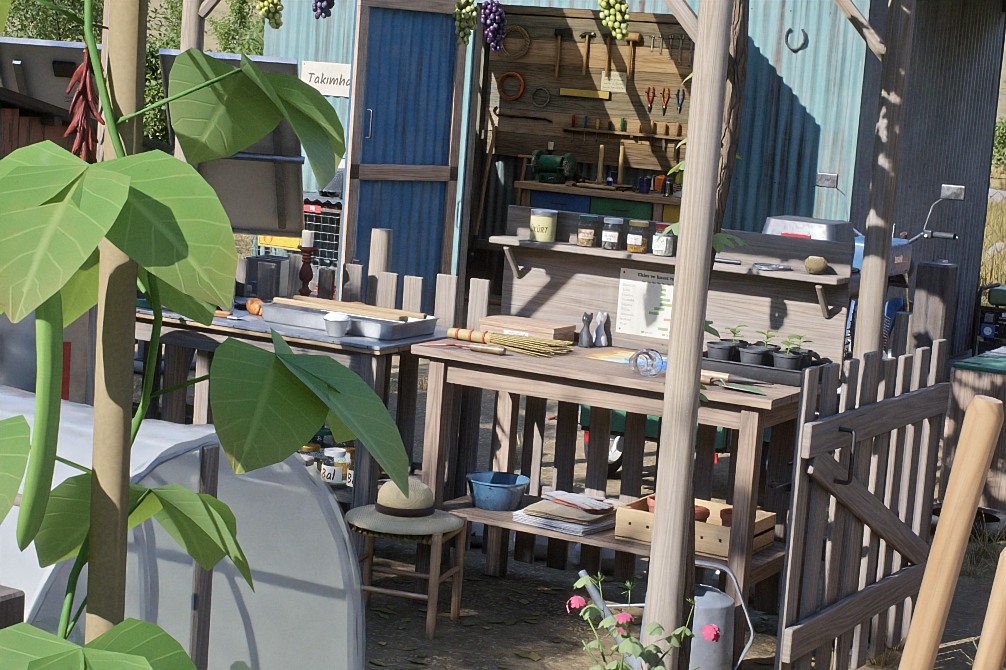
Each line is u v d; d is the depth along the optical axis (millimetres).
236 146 1077
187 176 924
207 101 1054
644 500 6270
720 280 6346
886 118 5979
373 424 1017
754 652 6094
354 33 11391
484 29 14948
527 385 6126
